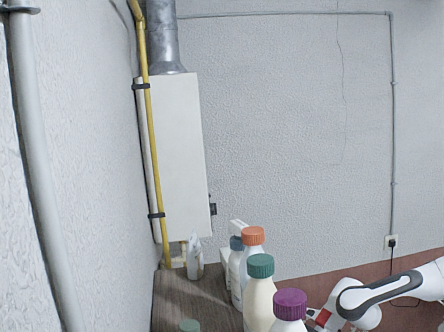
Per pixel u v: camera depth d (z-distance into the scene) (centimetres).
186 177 119.3
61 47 36.2
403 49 163.9
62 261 25.7
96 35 56.6
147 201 120.2
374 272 185.0
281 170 165.1
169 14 119.8
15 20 21.9
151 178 117.4
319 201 171.3
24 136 23.7
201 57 149.9
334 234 176.1
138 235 85.4
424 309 197.3
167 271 108.6
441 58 168.3
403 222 182.1
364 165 171.7
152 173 117.2
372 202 176.4
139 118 113.2
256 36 151.9
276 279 175.6
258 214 167.3
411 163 176.2
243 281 67.9
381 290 94.8
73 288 26.6
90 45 51.4
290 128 162.0
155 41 120.9
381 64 163.5
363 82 163.7
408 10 160.7
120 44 87.8
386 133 170.6
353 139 168.2
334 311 106.7
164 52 121.3
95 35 55.7
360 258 181.6
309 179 168.2
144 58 103.5
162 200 113.1
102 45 61.7
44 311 24.3
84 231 38.7
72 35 41.1
